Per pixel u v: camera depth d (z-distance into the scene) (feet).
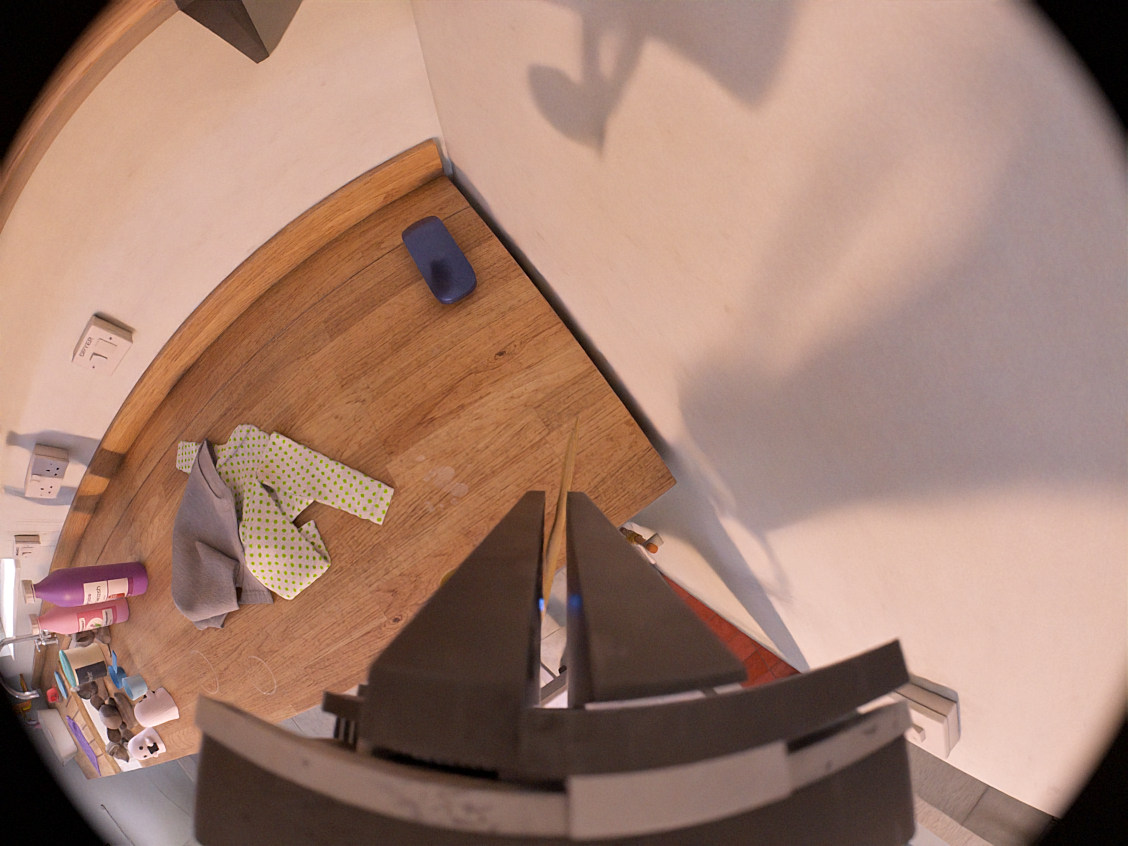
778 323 0.545
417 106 1.125
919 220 0.230
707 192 0.493
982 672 0.297
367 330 1.377
